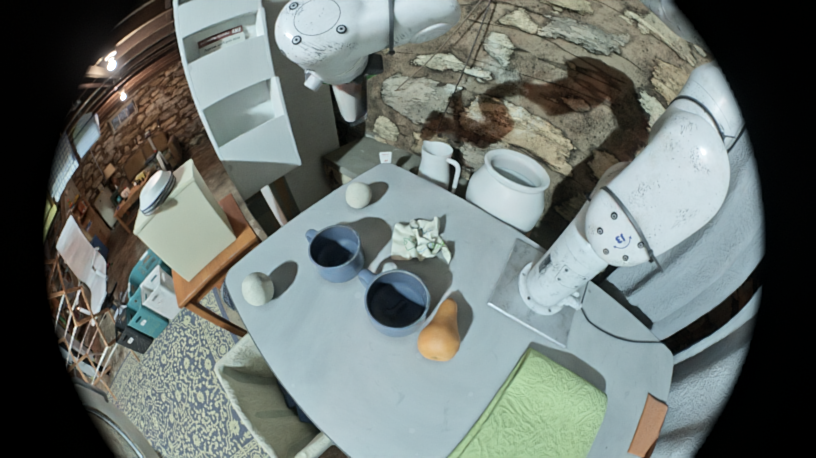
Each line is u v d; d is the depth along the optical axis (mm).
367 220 515
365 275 349
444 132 840
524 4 294
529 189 472
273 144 608
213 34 244
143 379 536
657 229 98
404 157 1026
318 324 357
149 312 721
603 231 153
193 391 673
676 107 58
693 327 275
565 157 554
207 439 505
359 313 374
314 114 871
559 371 264
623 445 137
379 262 443
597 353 298
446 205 552
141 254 1249
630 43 160
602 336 319
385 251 460
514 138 640
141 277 965
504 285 401
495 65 514
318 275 420
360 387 294
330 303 384
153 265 1081
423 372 312
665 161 73
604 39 213
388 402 280
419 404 279
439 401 281
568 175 588
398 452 226
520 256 444
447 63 596
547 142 569
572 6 201
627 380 239
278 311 366
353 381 299
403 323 352
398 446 233
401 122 956
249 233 537
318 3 79
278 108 570
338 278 381
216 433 557
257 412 363
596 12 168
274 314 361
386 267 436
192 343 867
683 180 61
